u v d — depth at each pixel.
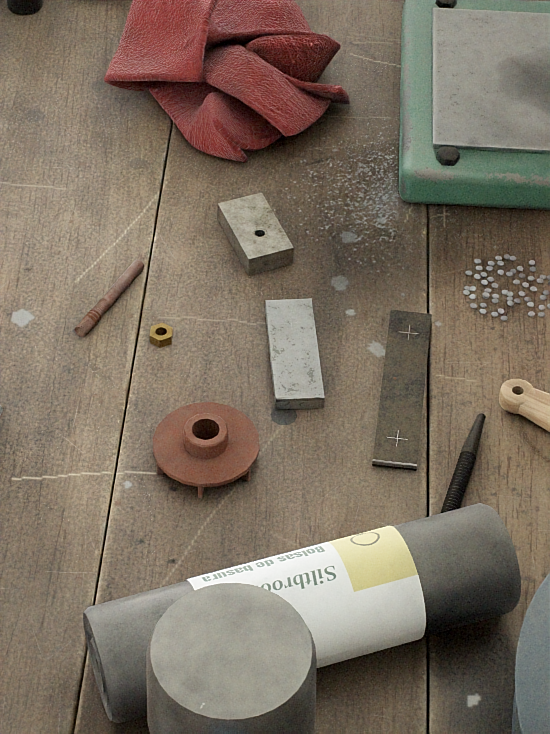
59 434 0.965
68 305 1.035
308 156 1.134
